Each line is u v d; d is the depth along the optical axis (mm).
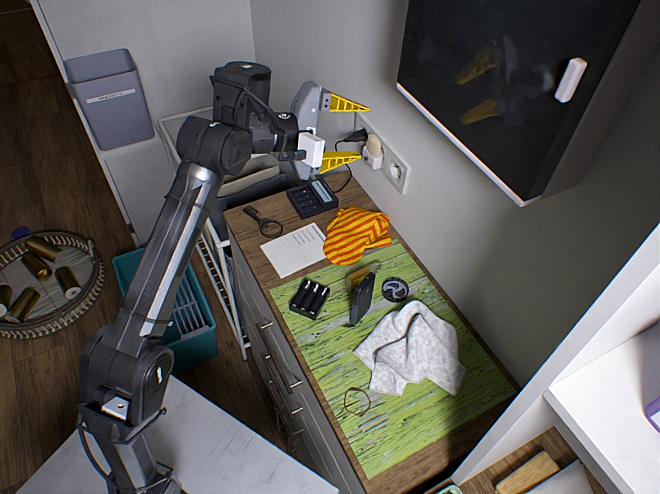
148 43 1531
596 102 527
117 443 556
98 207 2374
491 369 973
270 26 1503
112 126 1508
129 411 563
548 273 776
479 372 968
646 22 466
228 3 1563
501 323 940
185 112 1729
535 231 770
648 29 476
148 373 532
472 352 995
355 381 946
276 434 1714
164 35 1537
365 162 1233
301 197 1246
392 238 1188
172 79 1653
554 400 498
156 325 552
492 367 976
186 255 568
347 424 892
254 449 885
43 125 2761
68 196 2414
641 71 527
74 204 2381
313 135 643
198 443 888
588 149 598
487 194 845
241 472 859
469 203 900
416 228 1113
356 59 1094
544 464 812
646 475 449
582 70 475
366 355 972
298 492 842
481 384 952
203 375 1844
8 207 2352
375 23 975
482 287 956
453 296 1068
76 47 1440
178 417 916
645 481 445
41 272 2030
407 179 1066
